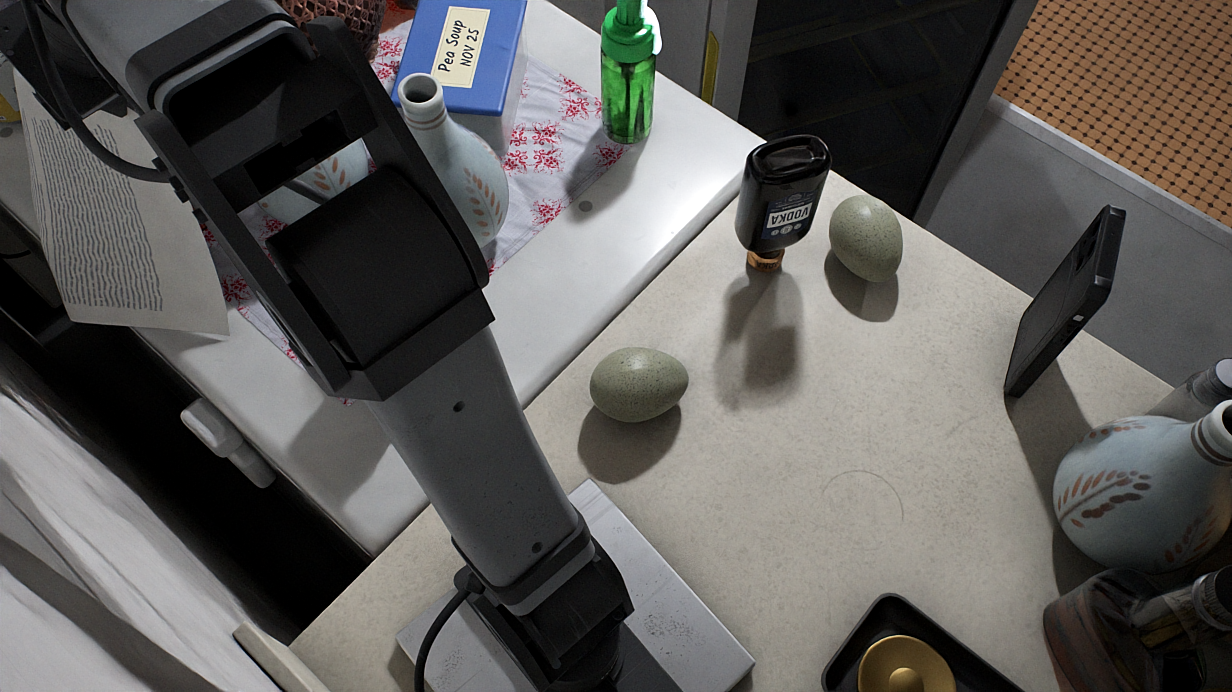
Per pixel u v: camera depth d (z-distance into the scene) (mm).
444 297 382
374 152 395
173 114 378
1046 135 2034
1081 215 1942
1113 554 660
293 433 800
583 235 893
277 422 805
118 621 382
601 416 775
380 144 380
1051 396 784
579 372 793
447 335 390
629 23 821
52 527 432
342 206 370
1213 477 599
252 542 1624
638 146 943
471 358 415
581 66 992
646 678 654
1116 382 790
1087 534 668
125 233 808
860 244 795
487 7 925
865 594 708
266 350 836
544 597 530
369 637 693
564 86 978
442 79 881
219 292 818
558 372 838
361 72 346
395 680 680
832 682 672
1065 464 691
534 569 513
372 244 362
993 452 761
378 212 366
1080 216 1941
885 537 728
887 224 795
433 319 383
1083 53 2141
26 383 908
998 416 775
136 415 1733
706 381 790
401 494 775
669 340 808
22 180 922
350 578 1596
